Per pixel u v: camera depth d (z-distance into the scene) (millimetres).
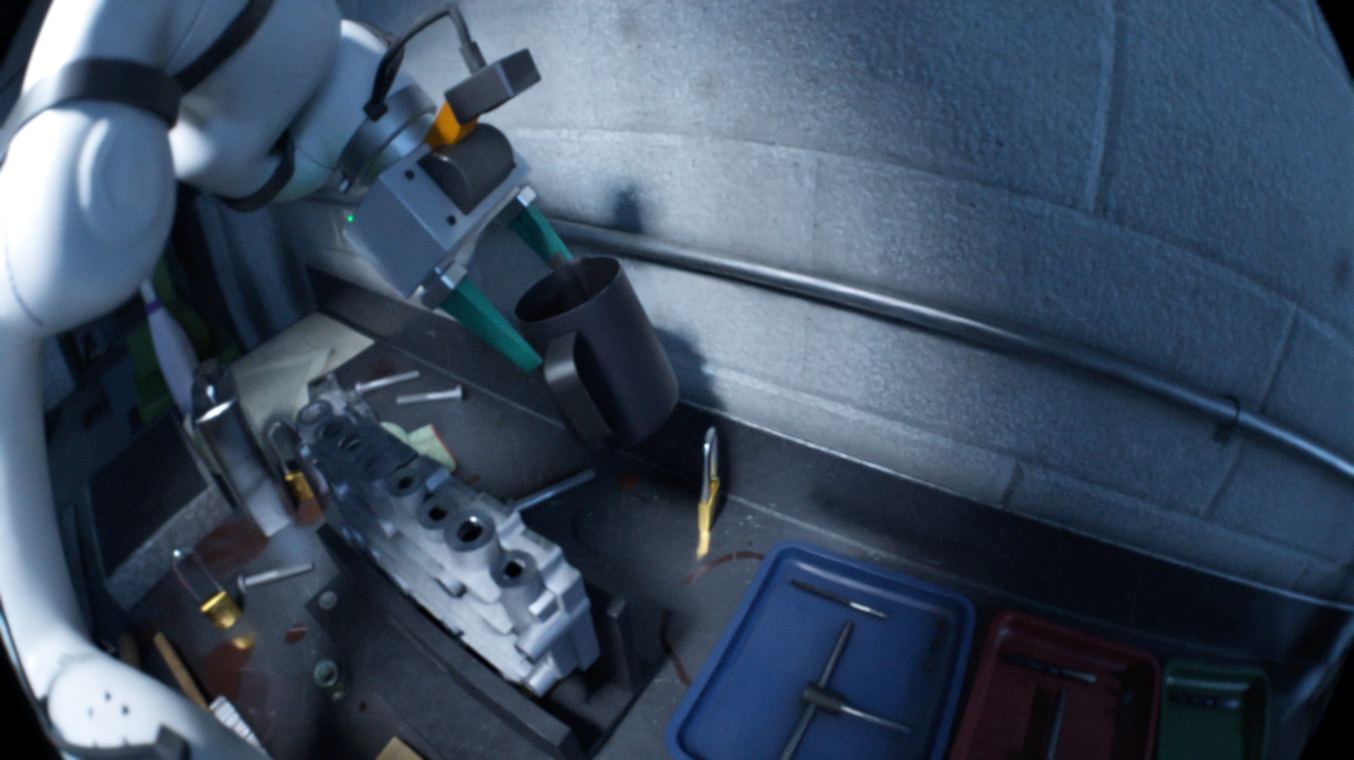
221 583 449
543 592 281
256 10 147
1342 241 137
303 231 926
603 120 458
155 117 107
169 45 114
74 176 74
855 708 360
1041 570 405
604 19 406
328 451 352
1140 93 226
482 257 638
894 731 347
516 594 265
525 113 499
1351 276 137
